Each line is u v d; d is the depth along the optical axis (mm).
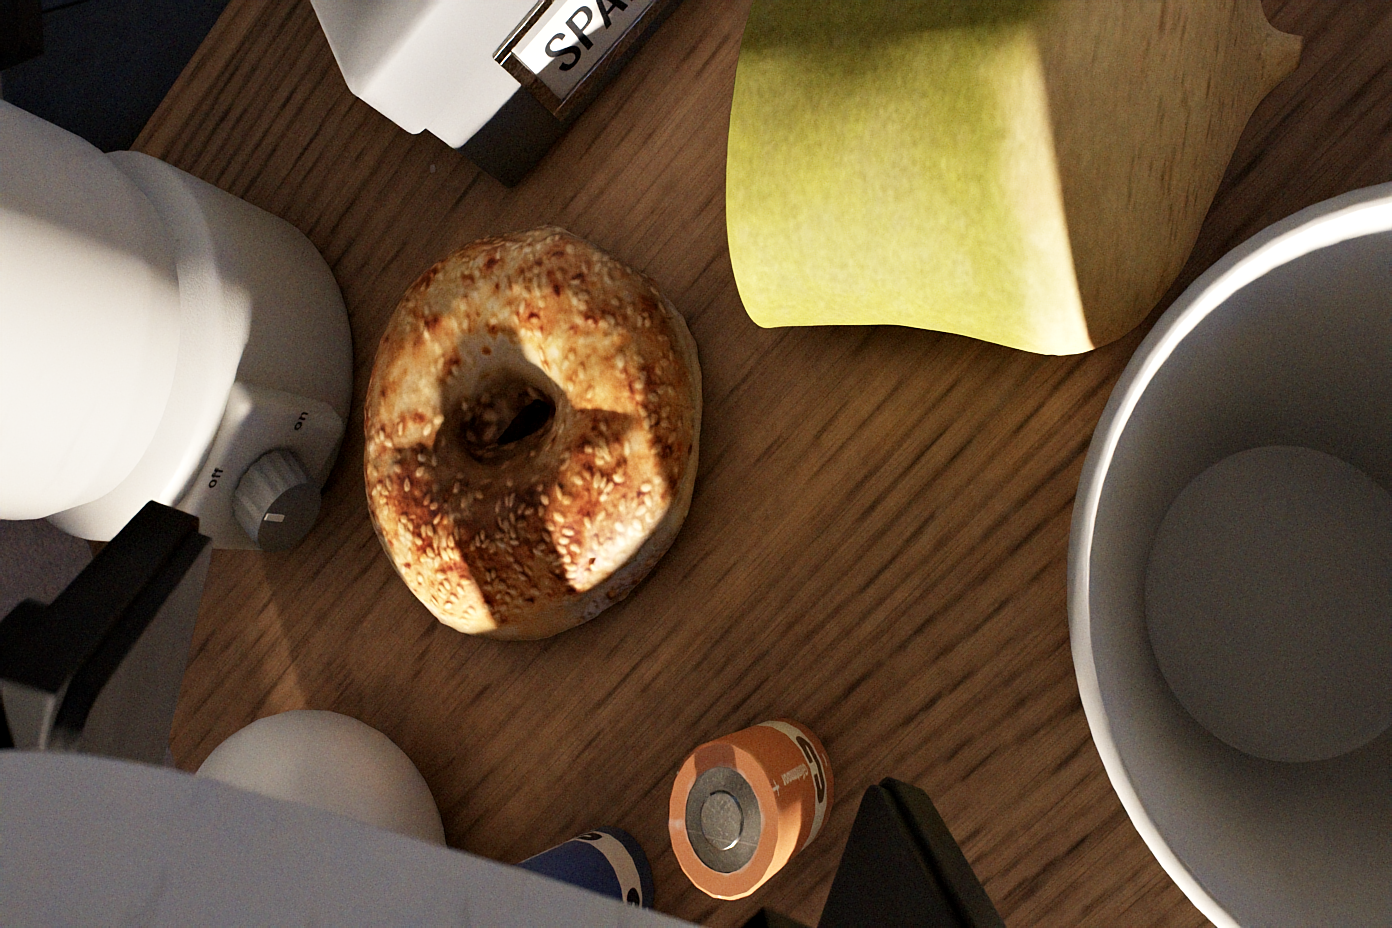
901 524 255
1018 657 243
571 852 250
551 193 301
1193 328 139
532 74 272
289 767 257
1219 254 233
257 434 281
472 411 275
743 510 271
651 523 257
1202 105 173
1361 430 199
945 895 118
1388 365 171
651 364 253
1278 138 230
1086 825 235
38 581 1447
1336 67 227
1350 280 146
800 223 210
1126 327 198
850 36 201
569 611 273
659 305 260
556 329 259
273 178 341
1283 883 149
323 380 307
